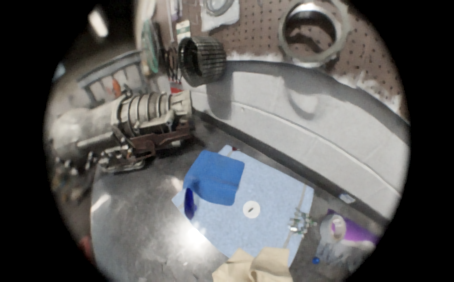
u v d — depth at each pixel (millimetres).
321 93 164
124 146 286
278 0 67
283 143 347
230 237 205
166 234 194
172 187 336
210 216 258
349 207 158
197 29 247
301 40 110
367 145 96
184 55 288
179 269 110
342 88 114
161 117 334
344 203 182
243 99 374
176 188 334
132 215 211
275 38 144
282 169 381
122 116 255
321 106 180
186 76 350
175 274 93
